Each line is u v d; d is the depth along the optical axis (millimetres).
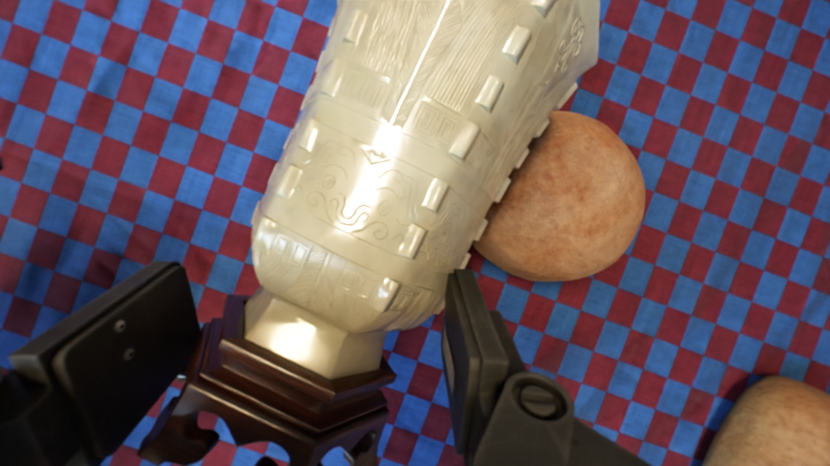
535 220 142
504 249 156
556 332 197
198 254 189
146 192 187
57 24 183
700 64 196
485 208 102
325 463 194
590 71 194
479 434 64
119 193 187
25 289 186
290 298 83
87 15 184
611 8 193
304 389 80
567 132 144
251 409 78
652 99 196
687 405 201
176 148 187
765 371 202
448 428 196
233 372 83
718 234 199
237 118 188
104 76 185
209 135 187
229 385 80
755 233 200
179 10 185
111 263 187
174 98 186
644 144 196
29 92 184
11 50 183
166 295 88
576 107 194
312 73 189
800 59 198
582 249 143
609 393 199
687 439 202
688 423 201
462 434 72
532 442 51
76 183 186
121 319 74
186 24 185
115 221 187
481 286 195
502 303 196
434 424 196
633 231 150
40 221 185
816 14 198
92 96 185
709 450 192
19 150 184
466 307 80
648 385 200
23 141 184
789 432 166
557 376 198
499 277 195
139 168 187
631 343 199
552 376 198
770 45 197
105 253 187
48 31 183
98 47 184
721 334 201
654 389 200
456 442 77
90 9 184
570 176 138
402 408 195
